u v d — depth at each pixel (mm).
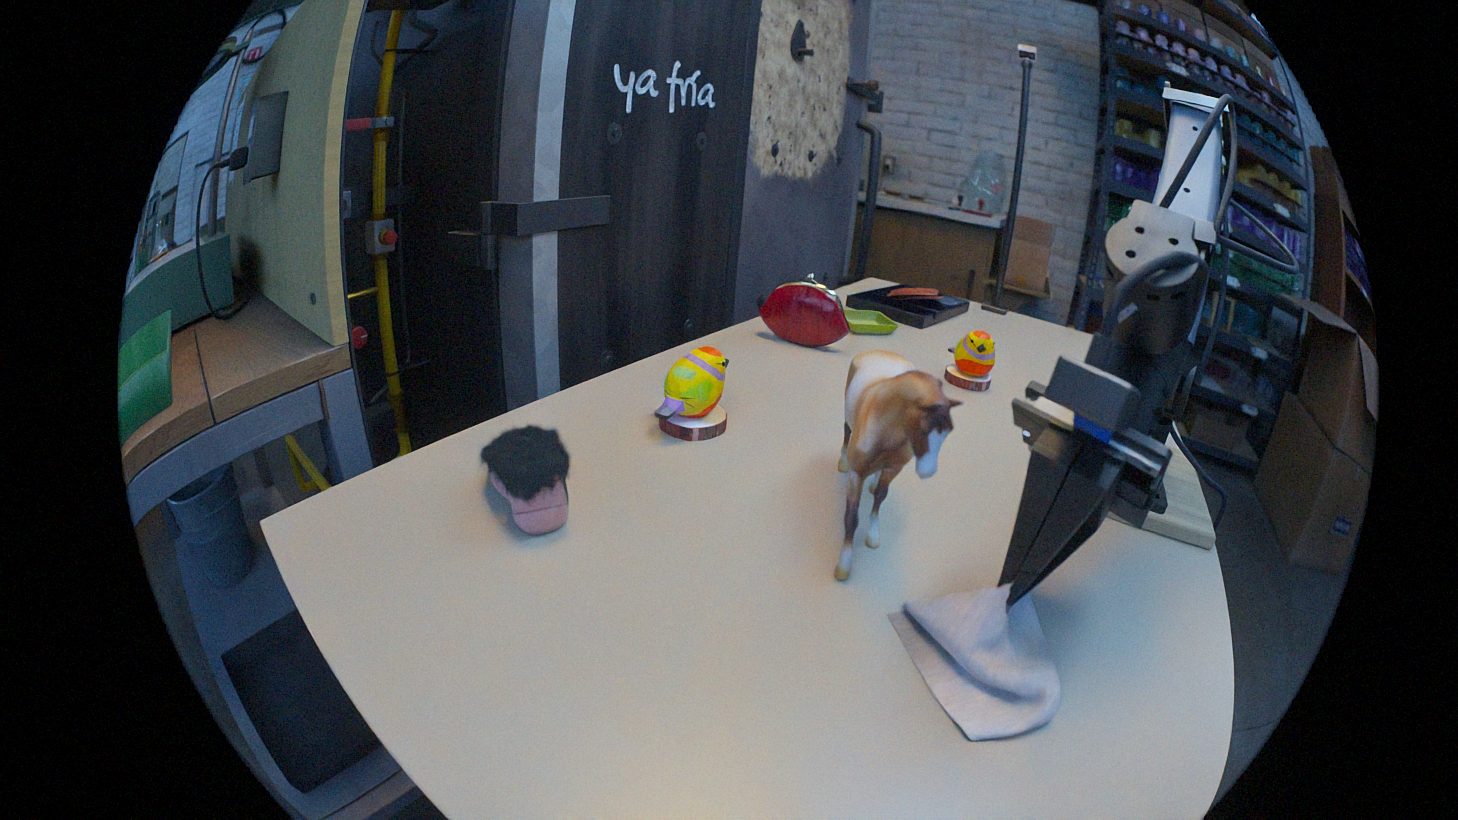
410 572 307
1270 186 1511
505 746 208
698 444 514
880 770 218
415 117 696
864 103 1494
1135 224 249
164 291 349
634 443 504
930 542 399
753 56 925
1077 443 268
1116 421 213
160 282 334
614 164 720
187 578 635
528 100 572
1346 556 925
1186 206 309
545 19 523
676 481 453
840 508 436
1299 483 1358
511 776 192
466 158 654
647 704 251
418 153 712
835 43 1220
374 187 652
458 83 624
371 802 456
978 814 185
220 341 388
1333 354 1177
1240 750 561
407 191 725
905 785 208
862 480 348
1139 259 236
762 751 229
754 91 972
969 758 221
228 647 563
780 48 1003
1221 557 1419
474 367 775
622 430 525
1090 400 224
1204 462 2150
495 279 685
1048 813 175
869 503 445
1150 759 186
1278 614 1027
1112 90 1841
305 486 929
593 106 647
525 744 213
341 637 238
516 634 280
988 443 562
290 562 277
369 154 802
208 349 364
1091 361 239
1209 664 243
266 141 383
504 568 330
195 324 434
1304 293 1517
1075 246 2684
